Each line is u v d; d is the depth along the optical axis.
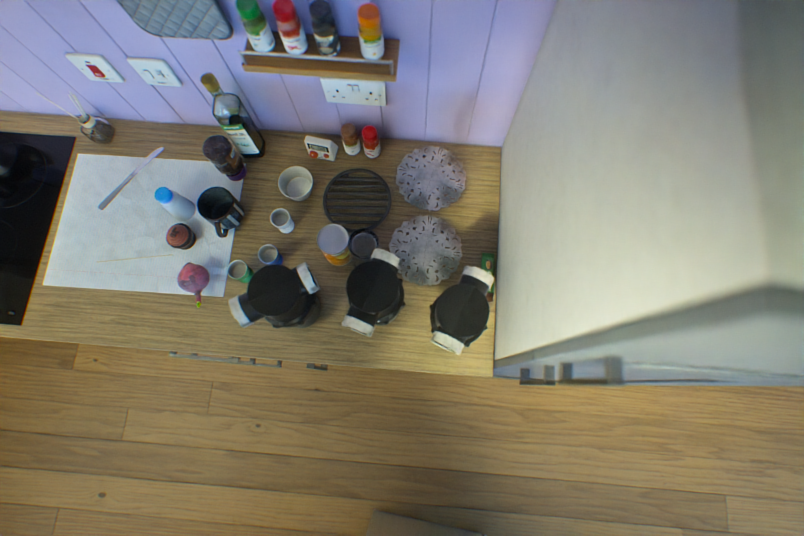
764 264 0.255
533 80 0.897
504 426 1.904
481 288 0.885
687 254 0.330
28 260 1.148
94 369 1.966
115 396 1.939
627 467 1.862
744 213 0.274
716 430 1.897
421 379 1.951
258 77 1.026
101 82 1.094
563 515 1.819
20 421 1.915
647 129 0.406
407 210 1.182
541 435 1.894
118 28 0.912
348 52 0.867
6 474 1.864
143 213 1.182
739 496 1.834
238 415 1.918
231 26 0.853
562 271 0.618
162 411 1.923
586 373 1.088
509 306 0.959
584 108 0.580
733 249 0.282
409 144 1.229
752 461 1.867
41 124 1.248
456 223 1.173
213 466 1.869
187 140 1.234
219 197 1.160
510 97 1.022
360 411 1.920
